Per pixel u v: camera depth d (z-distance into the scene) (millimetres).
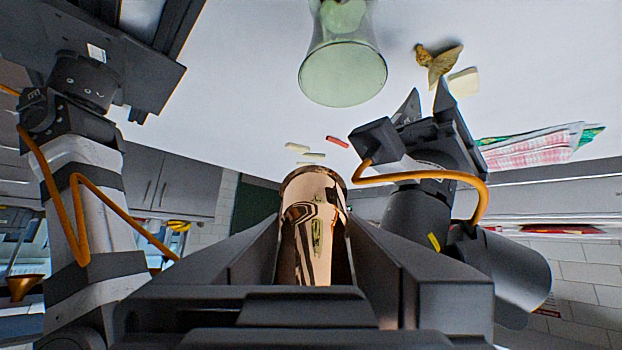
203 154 745
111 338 163
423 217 170
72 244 179
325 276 89
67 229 184
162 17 231
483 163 220
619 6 218
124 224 230
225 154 731
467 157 200
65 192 214
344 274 96
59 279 179
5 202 990
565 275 1120
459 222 185
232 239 83
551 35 253
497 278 153
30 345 1279
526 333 1098
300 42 285
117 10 244
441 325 53
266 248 99
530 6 224
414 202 179
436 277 54
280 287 50
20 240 4261
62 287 176
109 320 168
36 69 316
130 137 636
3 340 1283
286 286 51
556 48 269
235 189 2438
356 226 107
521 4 223
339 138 558
